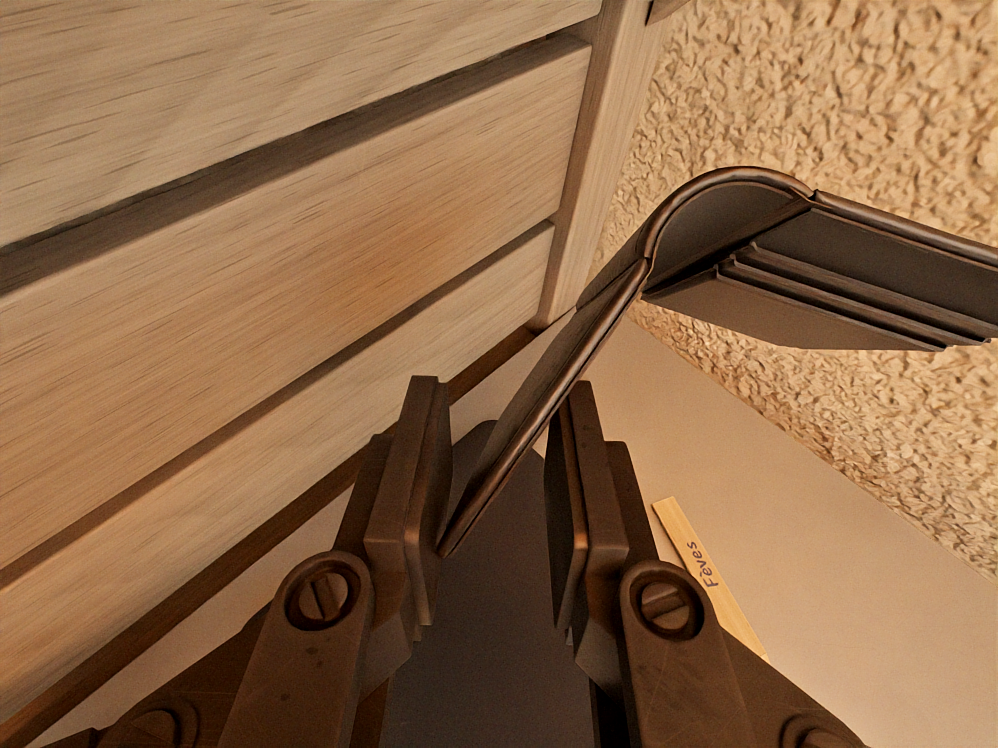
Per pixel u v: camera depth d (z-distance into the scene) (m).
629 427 0.335
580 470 0.071
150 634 0.267
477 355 0.347
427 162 0.184
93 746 0.051
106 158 0.109
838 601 0.281
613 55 0.209
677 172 0.349
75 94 0.098
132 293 0.134
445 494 0.094
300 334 0.195
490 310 0.313
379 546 0.061
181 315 0.149
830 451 0.400
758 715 0.052
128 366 0.147
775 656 0.263
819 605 0.279
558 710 0.239
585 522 0.064
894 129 0.246
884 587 0.287
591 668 0.067
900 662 0.266
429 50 0.152
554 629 0.259
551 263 0.329
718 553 0.291
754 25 0.263
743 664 0.056
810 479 0.323
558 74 0.207
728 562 0.289
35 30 0.089
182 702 0.051
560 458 0.080
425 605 0.074
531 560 0.277
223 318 0.162
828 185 0.283
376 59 0.141
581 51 0.209
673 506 0.303
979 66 0.212
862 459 0.382
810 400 0.384
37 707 0.246
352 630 0.053
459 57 0.163
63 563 0.181
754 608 0.275
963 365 0.289
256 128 0.129
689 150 0.332
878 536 0.305
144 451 0.175
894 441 0.352
